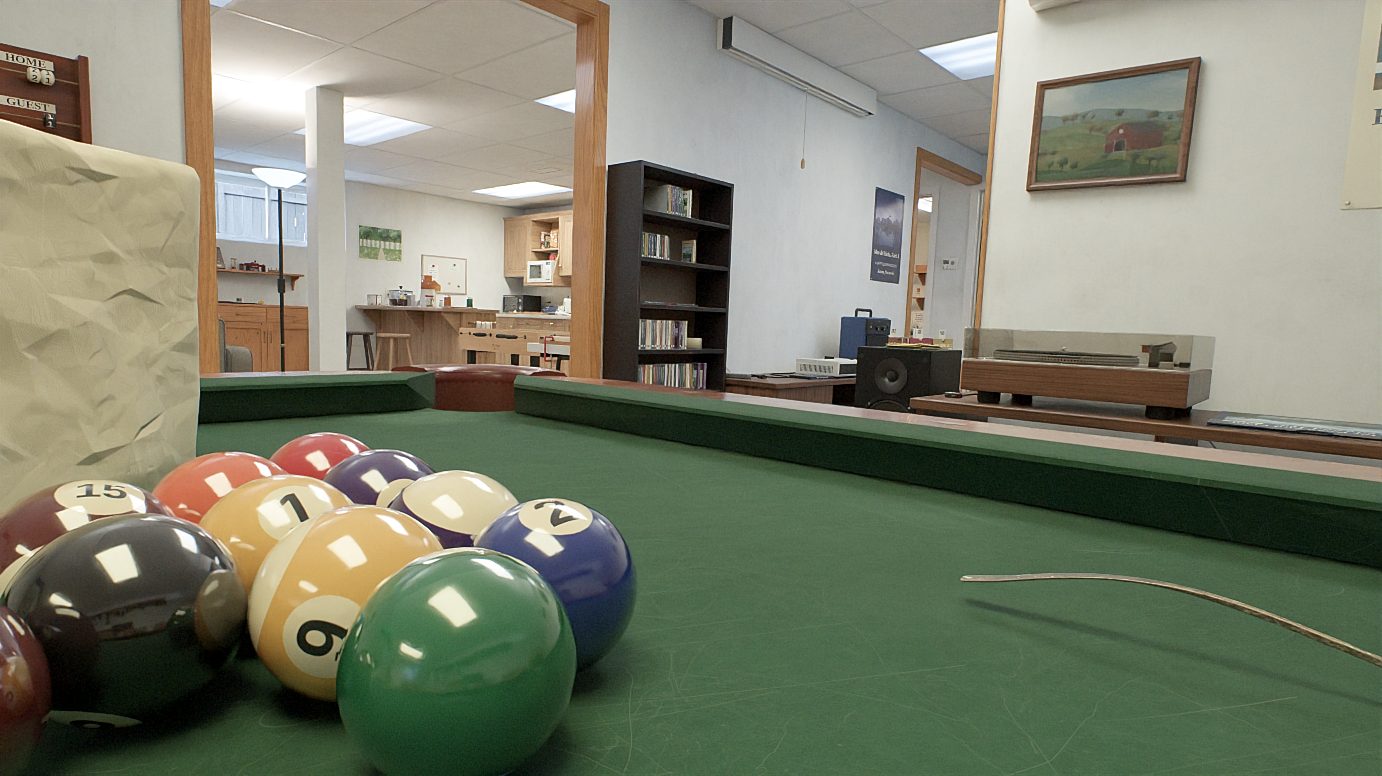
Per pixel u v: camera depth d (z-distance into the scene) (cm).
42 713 16.1
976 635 28.7
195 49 202.0
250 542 23.6
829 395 375.9
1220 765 20.5
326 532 20.9
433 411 88.5
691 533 41.2
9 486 35.8
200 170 205.5
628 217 305.9
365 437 68.5
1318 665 27.2
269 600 20.0
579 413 80.9
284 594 19.9
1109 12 186.8
